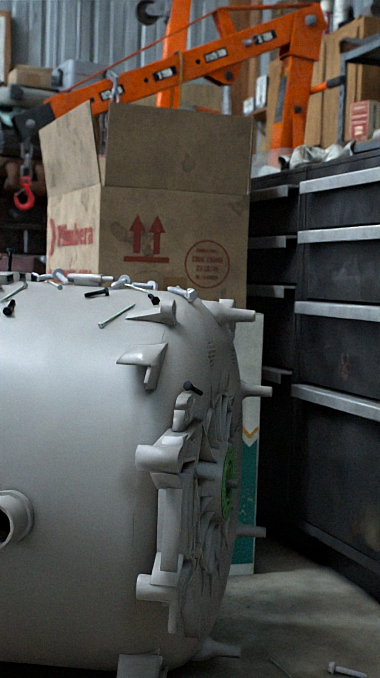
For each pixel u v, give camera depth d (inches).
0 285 47.86
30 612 41.93
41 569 40.78
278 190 71.56
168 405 41.14
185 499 39.26
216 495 46.69
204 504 45.64
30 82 137.86
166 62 116.91
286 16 122.42
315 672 50.85
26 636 43.10
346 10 178.27
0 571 41.24
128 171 66.86
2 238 141.19
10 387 41.98
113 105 65.63
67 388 41.55
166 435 39.68
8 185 135.33
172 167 68.02
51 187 79.73
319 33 123.78
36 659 45.20
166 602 39.63
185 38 130.69
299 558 71.75
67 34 226.65
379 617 59.60
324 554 70.40
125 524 39.72
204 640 47.98
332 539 65.17
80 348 42.82
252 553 67.14
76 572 40.49
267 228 75.88
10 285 48.51
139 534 39.83
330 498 65.35
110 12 229.93
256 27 120.99
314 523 67.58
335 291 64.98
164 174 67.88
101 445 40.24
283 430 72.64
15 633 43.08
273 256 74.73
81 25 227.64
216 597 49.95
